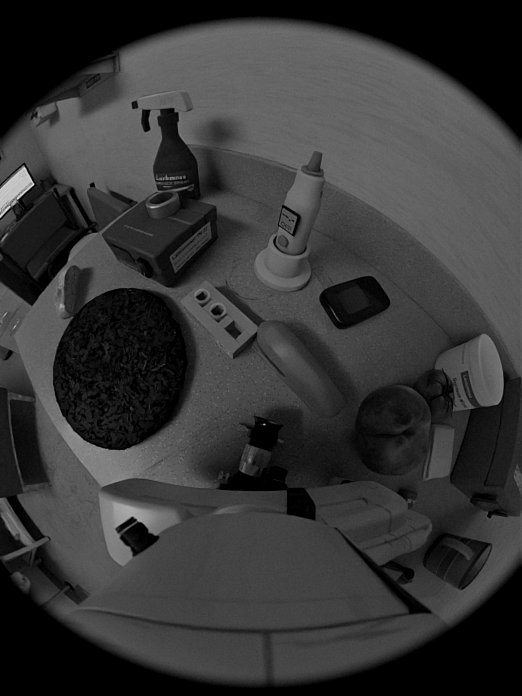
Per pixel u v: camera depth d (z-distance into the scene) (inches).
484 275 6.34
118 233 7.32
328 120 5.32
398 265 10.08
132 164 13.96
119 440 6.53
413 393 6.15
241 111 6.43
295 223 6.72
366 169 6.90
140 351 7.56
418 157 4.51
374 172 6.78
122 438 6.58
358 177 7.60
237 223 11.41
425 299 10.39
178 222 7.71
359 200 8.54
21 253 19.68
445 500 7.22
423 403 5.87
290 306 9.84
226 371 8.57
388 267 10.71
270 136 7.67
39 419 33.32
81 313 7.75
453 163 3.43
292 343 7.16
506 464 4.09
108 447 6.47
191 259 9.46
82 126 7.74
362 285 10.07
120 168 15.12
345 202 8.96
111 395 6.85
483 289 6.92
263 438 6.69
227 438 7.74
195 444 7.52
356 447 8.09
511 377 7.49
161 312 8.27
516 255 3.76
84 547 23.66
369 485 4.67
